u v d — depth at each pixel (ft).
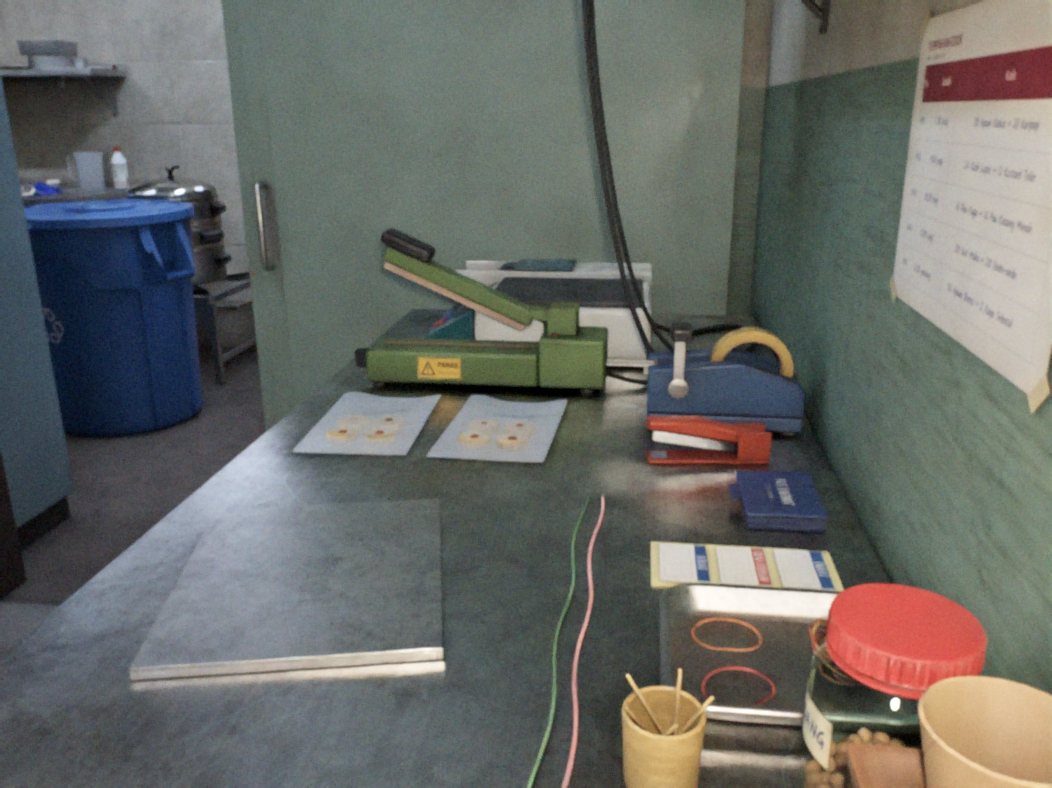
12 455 8.219
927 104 2.160
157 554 2.497
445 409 3.694
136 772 1.671
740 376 3.316
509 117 5.329
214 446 11.062
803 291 3.791
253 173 5.641
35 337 8.478
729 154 5.227
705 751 1.713
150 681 1.938
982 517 1.753
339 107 5.444
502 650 2.040
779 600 2.154
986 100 1.784
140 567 2.426
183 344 11.703
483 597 2.263
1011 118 1.658
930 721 1.127
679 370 3.310
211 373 14.168
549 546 2.525
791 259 4.127
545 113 5.294
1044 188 1.510
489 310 3.941
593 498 2.835
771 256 4.779
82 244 10.496
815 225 3.572
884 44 2.614
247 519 2.633
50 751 1.727
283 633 2.055
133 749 1.731
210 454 10.803
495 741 1.745
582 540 2.559
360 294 5.791
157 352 11.303
